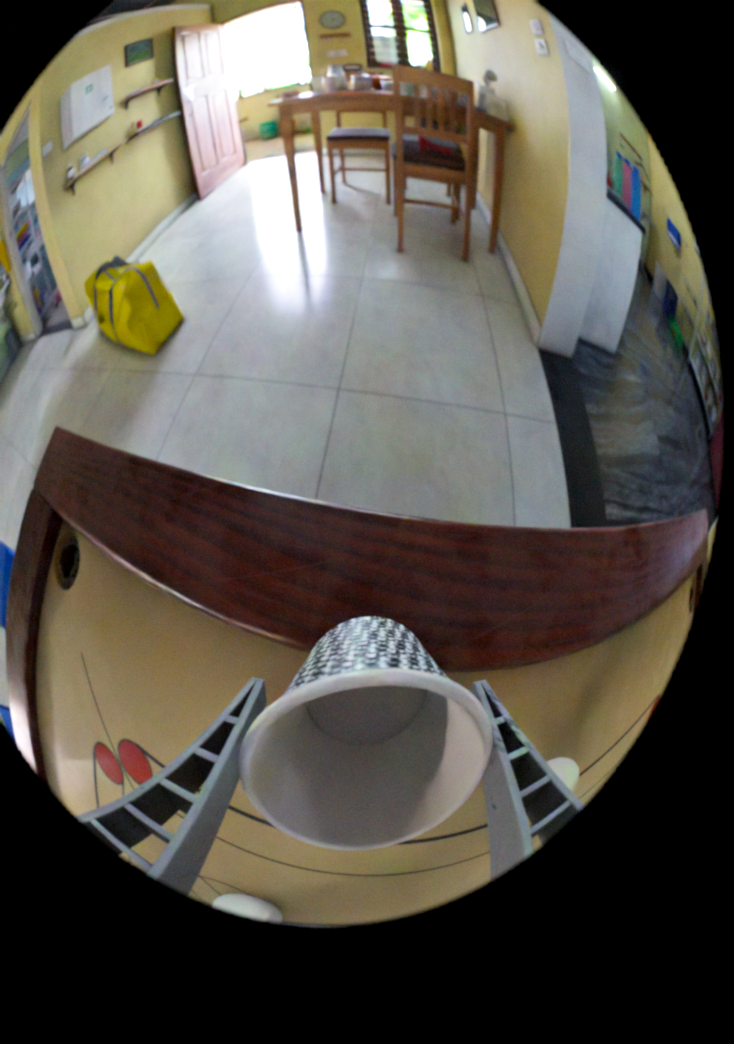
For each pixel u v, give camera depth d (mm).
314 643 131
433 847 60
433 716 81
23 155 933
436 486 885
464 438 956
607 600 103
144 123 1630
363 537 155
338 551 153
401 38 1766
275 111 4225
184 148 2296
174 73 1630
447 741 64
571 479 812
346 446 990
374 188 2204
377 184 2263
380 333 1242
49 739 65
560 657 111
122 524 169
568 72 234
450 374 1098
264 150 3751
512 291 1358
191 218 2390
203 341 1348
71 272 1451
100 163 1358
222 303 1491
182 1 1058
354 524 159
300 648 134
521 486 840
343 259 1578
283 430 1045
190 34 1351
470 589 133
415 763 70
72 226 1324
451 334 1208
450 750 60
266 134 4303
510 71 706
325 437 1015
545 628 112
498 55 737
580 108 334
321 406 1080
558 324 1024
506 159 1228
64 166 991
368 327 1267
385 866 56
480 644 118
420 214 1871
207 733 52
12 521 919
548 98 489
